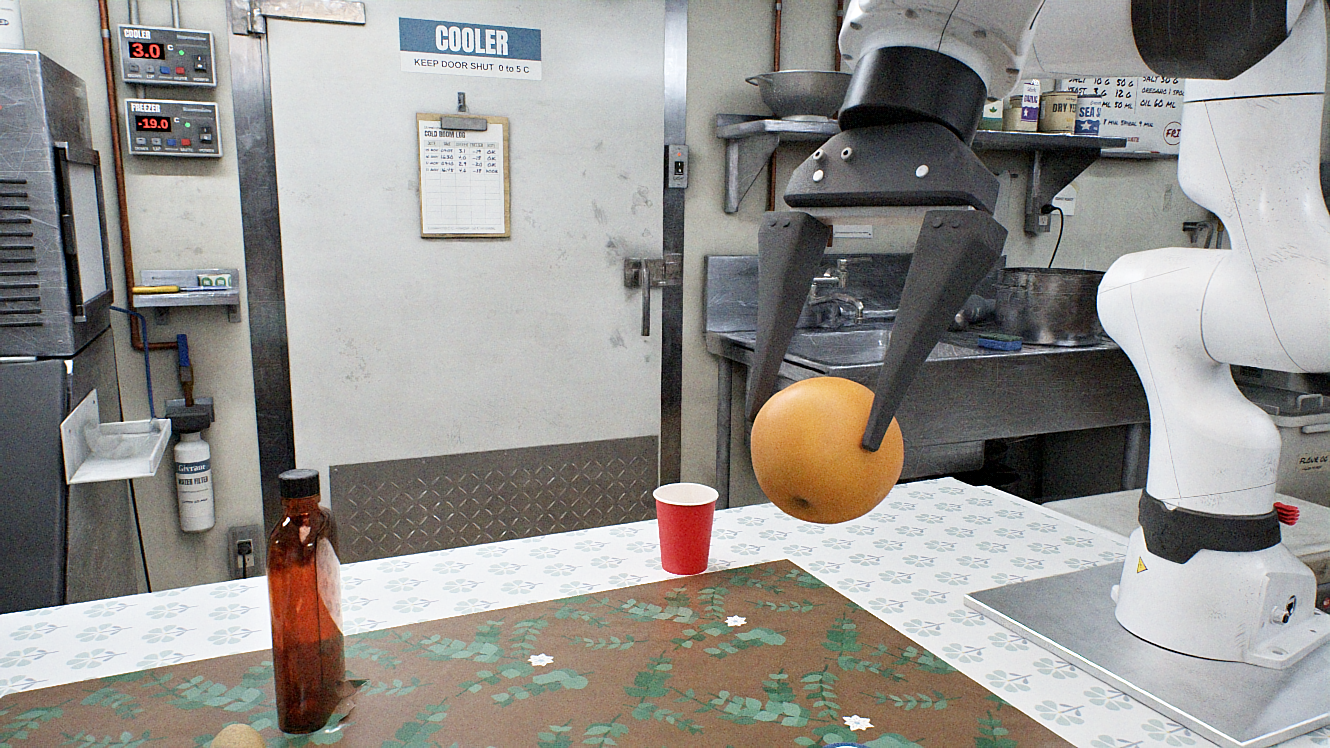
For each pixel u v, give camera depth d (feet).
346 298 7.309
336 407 7.426
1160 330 2.979
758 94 8.545
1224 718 2.603
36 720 2.593
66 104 5.676
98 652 2.986
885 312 9.152
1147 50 1.517
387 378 7.542
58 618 3.223
